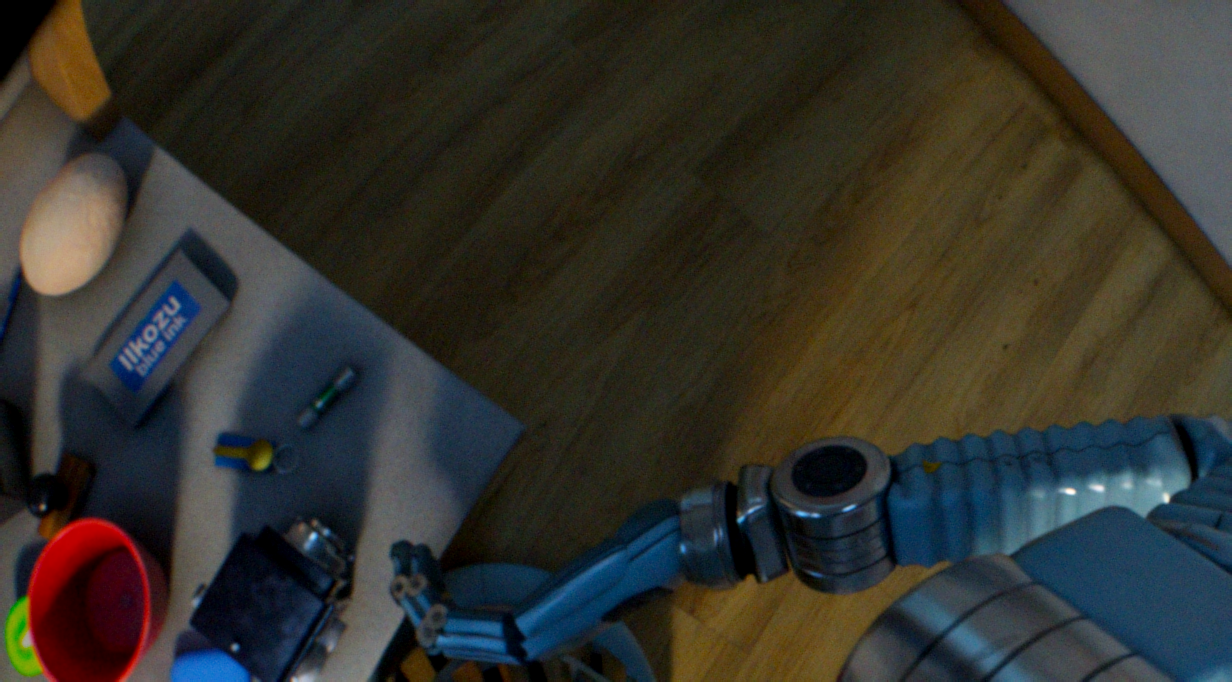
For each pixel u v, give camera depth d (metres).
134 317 0.349
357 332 0.477
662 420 1.314
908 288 1.541
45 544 0.339
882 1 1.398
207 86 0.709
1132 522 0.307
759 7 1.261
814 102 1.365
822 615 1.531
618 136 1.177
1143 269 1.879
